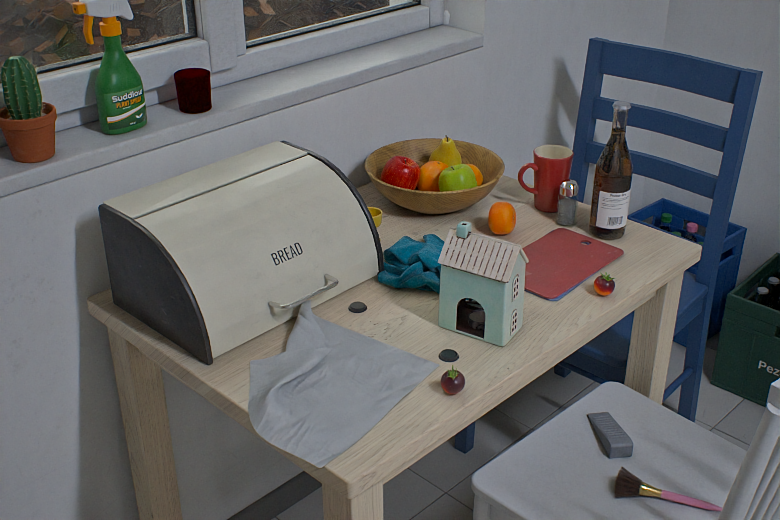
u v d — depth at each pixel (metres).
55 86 1.552
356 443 1.262
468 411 1.343
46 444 1.658
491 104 2.260
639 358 1.854
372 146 2.007
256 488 2.109
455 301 1.473
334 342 1.471
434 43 2.083
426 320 1.531
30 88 1.449
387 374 1.397
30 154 1.478
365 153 1.999
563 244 1.745
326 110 1.875
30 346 1.568
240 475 2.055
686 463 1.653
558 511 1.549
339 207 1.598
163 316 1.464
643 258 1.715
